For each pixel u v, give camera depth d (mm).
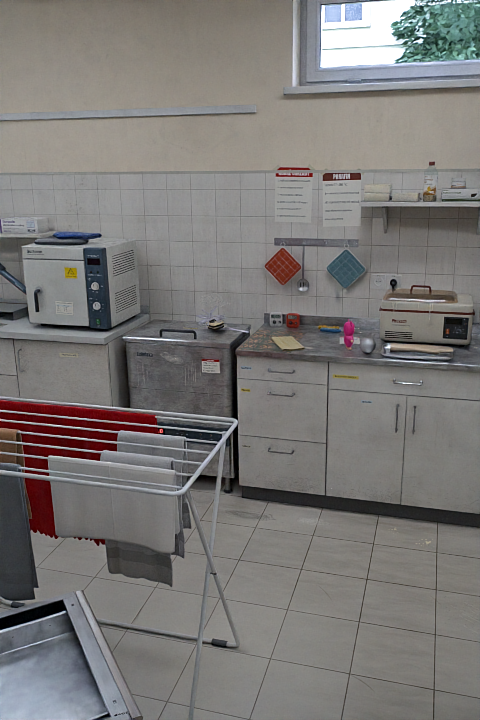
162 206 3996
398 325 3491
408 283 3731
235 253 3955
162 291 4152
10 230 4122
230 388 3634
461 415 3254
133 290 4021
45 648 1877
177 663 2544
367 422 3396
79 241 3747
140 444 2150
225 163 3820
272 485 3647
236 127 3747
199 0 3610
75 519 2085
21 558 2096
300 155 3695
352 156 3622
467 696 2370
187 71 3733
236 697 2380
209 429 3715
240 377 3517
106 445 2471
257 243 3901
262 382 3491
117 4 3734
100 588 2996
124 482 2004
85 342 3688
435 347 3310
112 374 3776
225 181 3850
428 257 3662
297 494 3669
